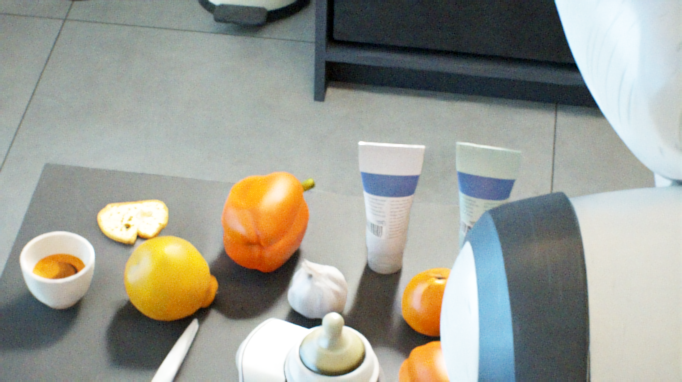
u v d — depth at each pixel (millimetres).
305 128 2901
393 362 1420
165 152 2845
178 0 3171
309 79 3002
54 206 1553
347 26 2844
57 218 1541
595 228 624
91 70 3007
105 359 1414
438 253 1520
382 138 2886
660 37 623
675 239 616
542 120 2933
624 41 638
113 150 2846
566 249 615
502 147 2877
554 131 2912
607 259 614
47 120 2901
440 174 2821
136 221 1534
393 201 1449
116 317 1451
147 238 1524
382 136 2890
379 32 2844
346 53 2882
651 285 607
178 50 3056
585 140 2896
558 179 2819
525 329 607
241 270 1497
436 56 2883
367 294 1479
